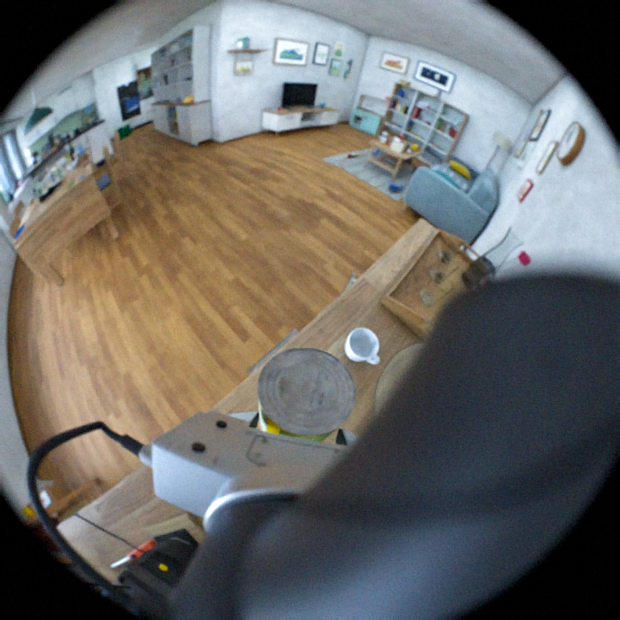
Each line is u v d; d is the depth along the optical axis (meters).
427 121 2.828
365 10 0.820
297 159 2.528
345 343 0.433
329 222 1.897
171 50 1.303
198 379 1.125
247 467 0.071
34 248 0.761
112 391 0.973
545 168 0.535
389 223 2.029
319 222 1.880
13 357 0.737
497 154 2.292
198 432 0.087
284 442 0.101
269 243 1.682
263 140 2.837
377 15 0.891
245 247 1.636
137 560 0.077
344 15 1.155
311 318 1.405
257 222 1.792
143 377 1.065
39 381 0.791
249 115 2.571
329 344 0.460
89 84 1.374
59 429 0.695
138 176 2.144
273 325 1.350
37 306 1.071
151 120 3.773
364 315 0.505
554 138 0.387
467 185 2.193
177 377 1.109
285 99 2.536
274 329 1.338
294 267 1.591
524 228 0.666
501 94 1.322
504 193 1.427
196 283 1.430
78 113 1.907
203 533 0.221
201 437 0.084
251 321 1.345
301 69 2.265
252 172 2.238
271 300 1.435
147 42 1.241
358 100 3.507
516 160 1.412
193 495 0.061
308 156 2.621
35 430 0.568
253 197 1.976
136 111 3.161
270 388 0.155
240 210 1.856
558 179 0.374
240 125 2.628
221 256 1.569
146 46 1.467
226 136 2.632
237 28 1.083
